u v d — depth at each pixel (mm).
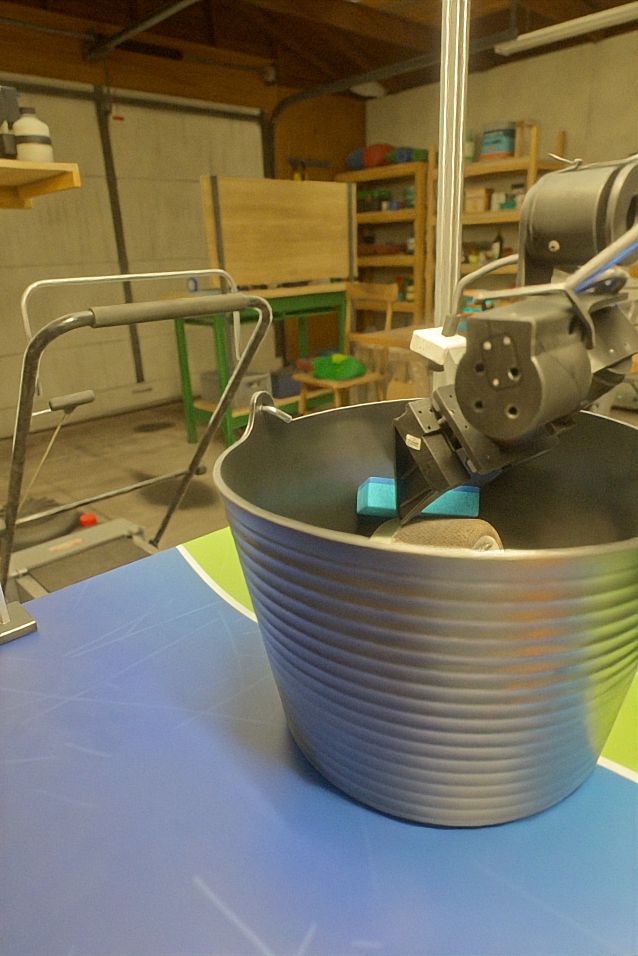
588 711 371
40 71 3793
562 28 3381
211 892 378
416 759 378
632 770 452
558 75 4411
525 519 579
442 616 316
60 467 3499
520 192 4723
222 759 477
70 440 4013
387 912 362
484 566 295
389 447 605
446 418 454
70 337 4239
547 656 330
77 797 449
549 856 391
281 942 349
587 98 4317
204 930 357
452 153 972
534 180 4333
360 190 5841
